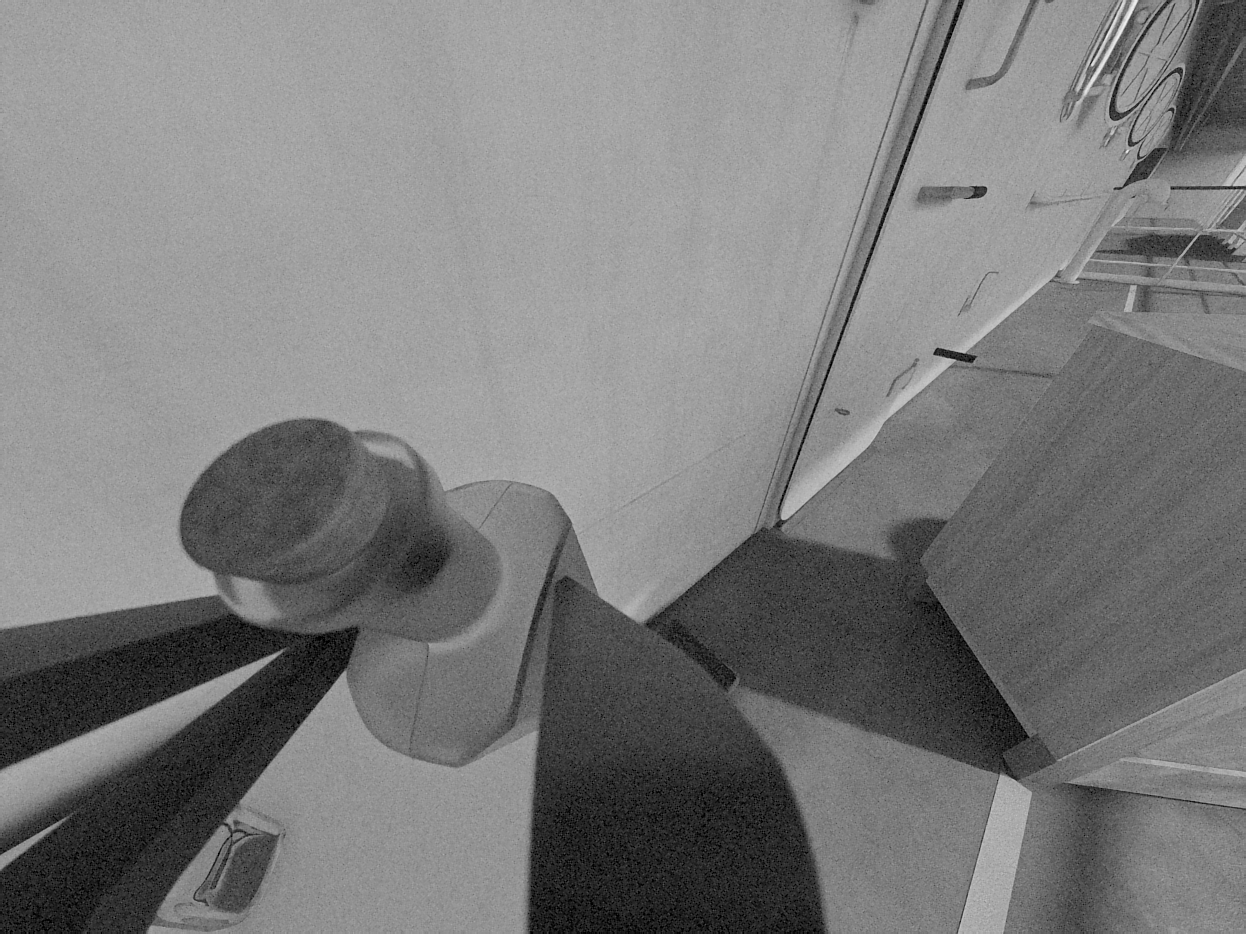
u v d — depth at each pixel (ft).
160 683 0.166
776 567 4.173
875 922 2.146
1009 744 2.832
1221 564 1.784
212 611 0.195
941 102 2.403
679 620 3.484
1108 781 2.487
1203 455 1.867
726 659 3.355
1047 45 3.167
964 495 5.142
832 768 2.719
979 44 2.383
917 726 2.929
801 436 3.839
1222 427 1.812
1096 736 2.212
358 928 0.875
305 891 0.922
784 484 4.213
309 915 0.892
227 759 0.198
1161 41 5.376
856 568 4.157
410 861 0.963
